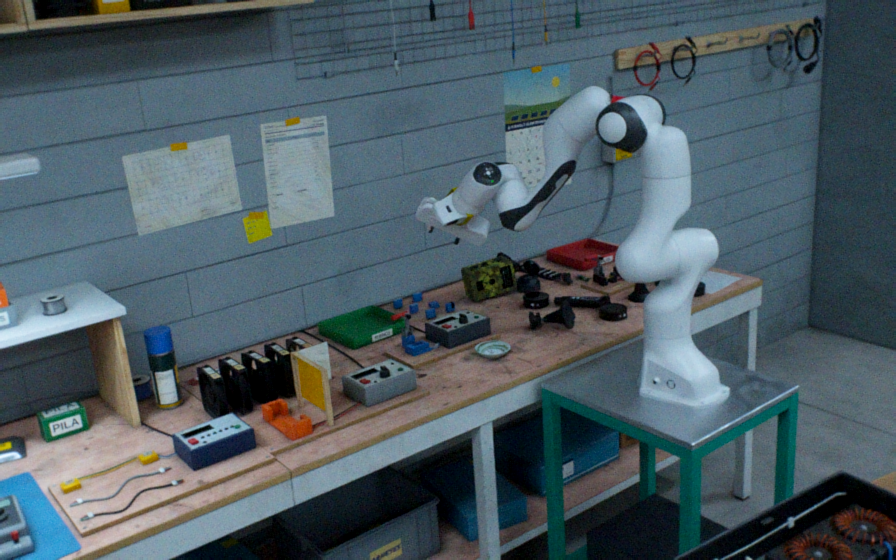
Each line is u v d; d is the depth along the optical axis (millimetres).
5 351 2296
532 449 2931
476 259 3149
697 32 3569
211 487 1952
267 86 2560
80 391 2431
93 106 2296
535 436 3009
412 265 2992
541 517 2746
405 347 2556
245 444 2057
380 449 2133
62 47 2224
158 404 2333
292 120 2624
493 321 2735
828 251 4319
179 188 2470
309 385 2192
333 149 2727
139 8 2181
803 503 1465
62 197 2298
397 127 2843
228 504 1923
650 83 3367
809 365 4095
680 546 2125
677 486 3253
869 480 3197
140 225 2428
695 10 3536
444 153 2972
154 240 2462
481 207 2388
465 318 2559
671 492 3220
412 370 2292
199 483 1948
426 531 2572
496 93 3046
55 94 2237
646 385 2269
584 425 3055
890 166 3981
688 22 3527
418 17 2803
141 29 2325
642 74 3438
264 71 2545
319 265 2782
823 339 4348
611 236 3527
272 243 2673
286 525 2501
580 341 2543
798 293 4393
